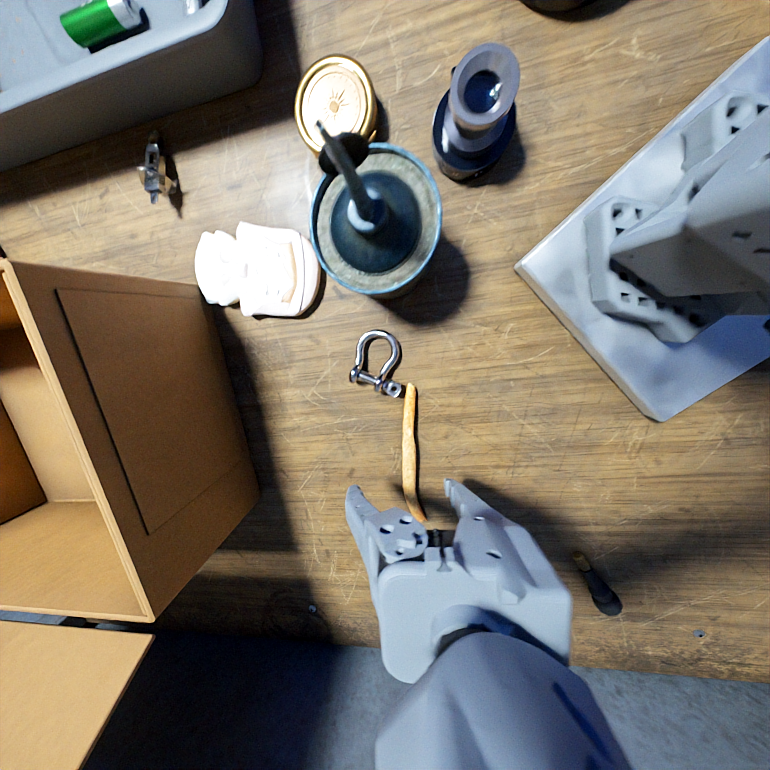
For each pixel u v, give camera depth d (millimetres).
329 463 238
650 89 148
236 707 263
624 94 150
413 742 54
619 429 192
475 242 179
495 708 59
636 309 143
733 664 221
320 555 264
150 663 311
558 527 217
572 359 186
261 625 302
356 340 207
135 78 157
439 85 162
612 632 232
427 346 200
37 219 227
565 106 155
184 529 176
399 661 95
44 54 190
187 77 161
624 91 150
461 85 130
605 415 191
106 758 242
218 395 215
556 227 164
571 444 200
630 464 197
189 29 133
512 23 150
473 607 88
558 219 168
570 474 205
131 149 200
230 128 186
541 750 57
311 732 240
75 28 171
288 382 225
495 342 192
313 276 191
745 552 198
